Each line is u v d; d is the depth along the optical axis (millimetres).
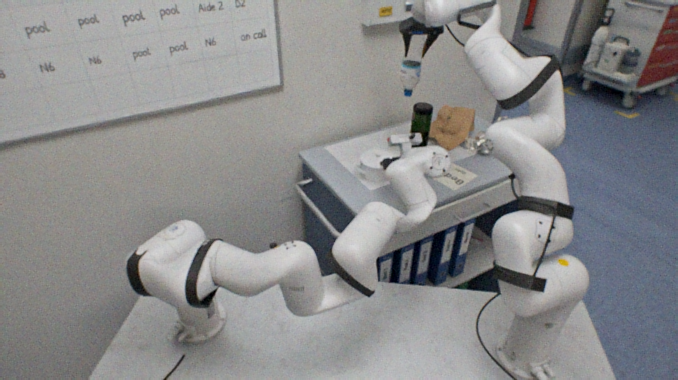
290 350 1043
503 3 1671
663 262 2418
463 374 993
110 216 1317
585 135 3604
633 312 2140
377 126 1675
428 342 1061
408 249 1382
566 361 1020
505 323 1107
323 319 1116
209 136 1344
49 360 1478
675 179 3082
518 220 808
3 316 1312
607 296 2222
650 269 2375
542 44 4346
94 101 1118
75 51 1040
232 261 824
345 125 1593
